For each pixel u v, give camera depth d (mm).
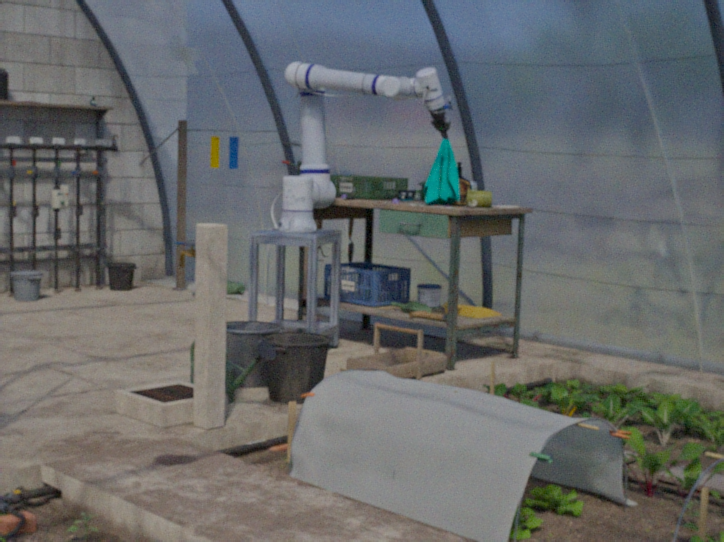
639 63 5245
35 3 7676
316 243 5479
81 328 6327
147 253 8560
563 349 6098
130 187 8388
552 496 3618
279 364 4618
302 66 5617
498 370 5510
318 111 5769
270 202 7706
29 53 7683
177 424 4231
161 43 7690
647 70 5239
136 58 8034
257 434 4356
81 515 3509
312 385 4652
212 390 4177
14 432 4052
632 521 3601
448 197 5697
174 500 3350
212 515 3225
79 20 7933
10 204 7400
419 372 5202
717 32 4834
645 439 4626
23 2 7611
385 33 6235
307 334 4864
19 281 7251
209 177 8122
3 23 7522
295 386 4624
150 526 3236
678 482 4036
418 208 5523
